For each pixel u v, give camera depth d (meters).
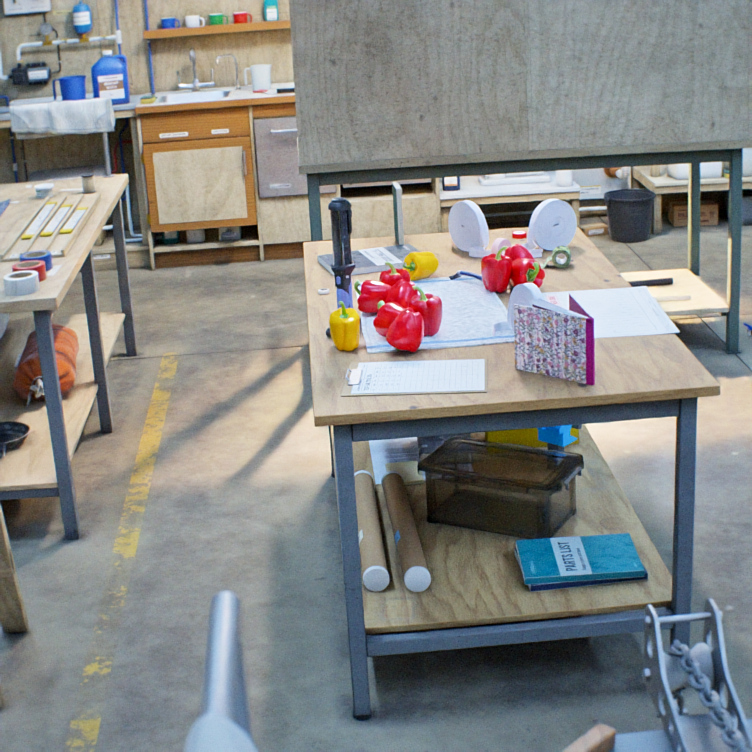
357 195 7.576
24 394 4.908
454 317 3.571
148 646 3.629
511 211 8.077
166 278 7.275
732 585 3.783
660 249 7.331
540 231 4.157
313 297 3.834
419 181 7.465
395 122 5.207
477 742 3.142
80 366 5.289
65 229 4.754
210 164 7.269
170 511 4.451
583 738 1.722
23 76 7.456
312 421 5.162
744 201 7.713
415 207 7.460
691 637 3.532
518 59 5.166
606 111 5.257
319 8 5.044
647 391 2.996
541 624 3.230
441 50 5.132
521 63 5.171
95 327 5.017
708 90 5.261
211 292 6.959
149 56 7.559
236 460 4.836
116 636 3.686
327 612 3.767
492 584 3.395
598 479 3.964
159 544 4.221
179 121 7.202
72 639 3.678
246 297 6.835
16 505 4.549
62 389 4.919
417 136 5.231
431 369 3.190
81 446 5.033
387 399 3.028
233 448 4.944
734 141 5.333
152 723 3.274
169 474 4.744
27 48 7.518
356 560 3.115
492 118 5.232
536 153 5.288
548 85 5.207
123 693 3.409
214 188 7.313
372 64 5.128
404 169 5.313
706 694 1.719
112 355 6.056
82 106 5.681
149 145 7.210
